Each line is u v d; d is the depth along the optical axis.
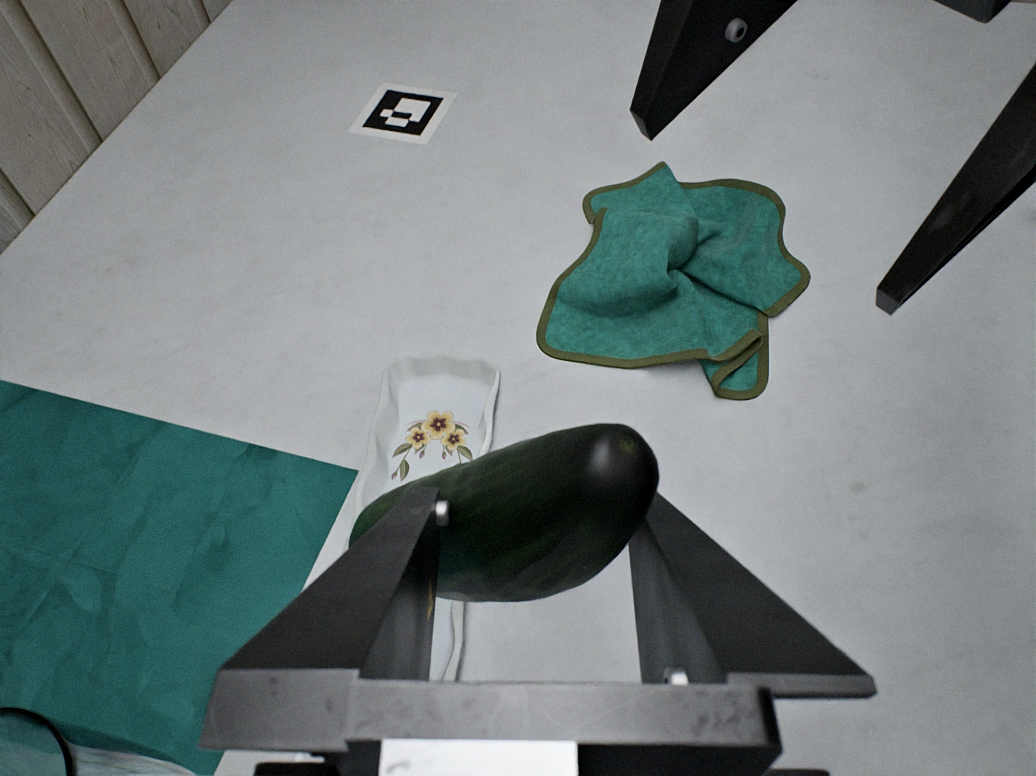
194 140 0.716
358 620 0.117
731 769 0.099
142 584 0.465
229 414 0.533
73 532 0.488
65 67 0.671
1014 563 0.433
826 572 0.438
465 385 0.524
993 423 0.484
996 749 0.380
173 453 0.517
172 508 0.493
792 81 0.699
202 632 0.445
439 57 0.764
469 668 0.422
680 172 0.640
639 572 0.176
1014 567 0.431
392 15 0.816
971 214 0.167
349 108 0.727
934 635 0.414
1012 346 0.516
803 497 0.465
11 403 0.552
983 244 0.570
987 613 0.418
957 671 0.402
